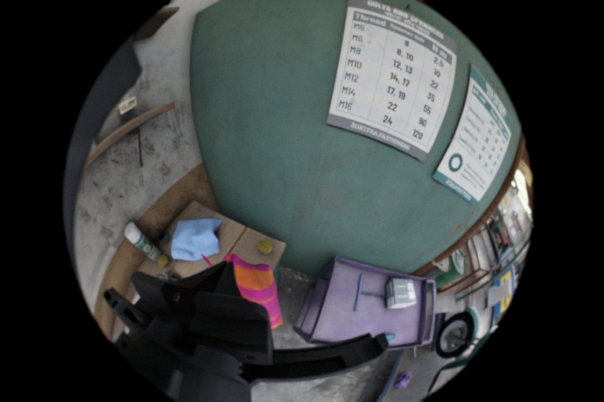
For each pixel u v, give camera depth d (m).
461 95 0.123
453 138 0.211
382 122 0.292
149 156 0.339
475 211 0.275
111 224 0.201
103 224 0.159
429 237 0.459
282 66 0.277
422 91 0.189
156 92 0.240
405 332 0.356
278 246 0.549
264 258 0.506
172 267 0.394
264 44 0.233
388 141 0.316
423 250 0.518
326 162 0.439
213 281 0.079
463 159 0.221
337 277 0.586
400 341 0.326
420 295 0.489
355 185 0.454
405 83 0.199
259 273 0.180
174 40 0.136
